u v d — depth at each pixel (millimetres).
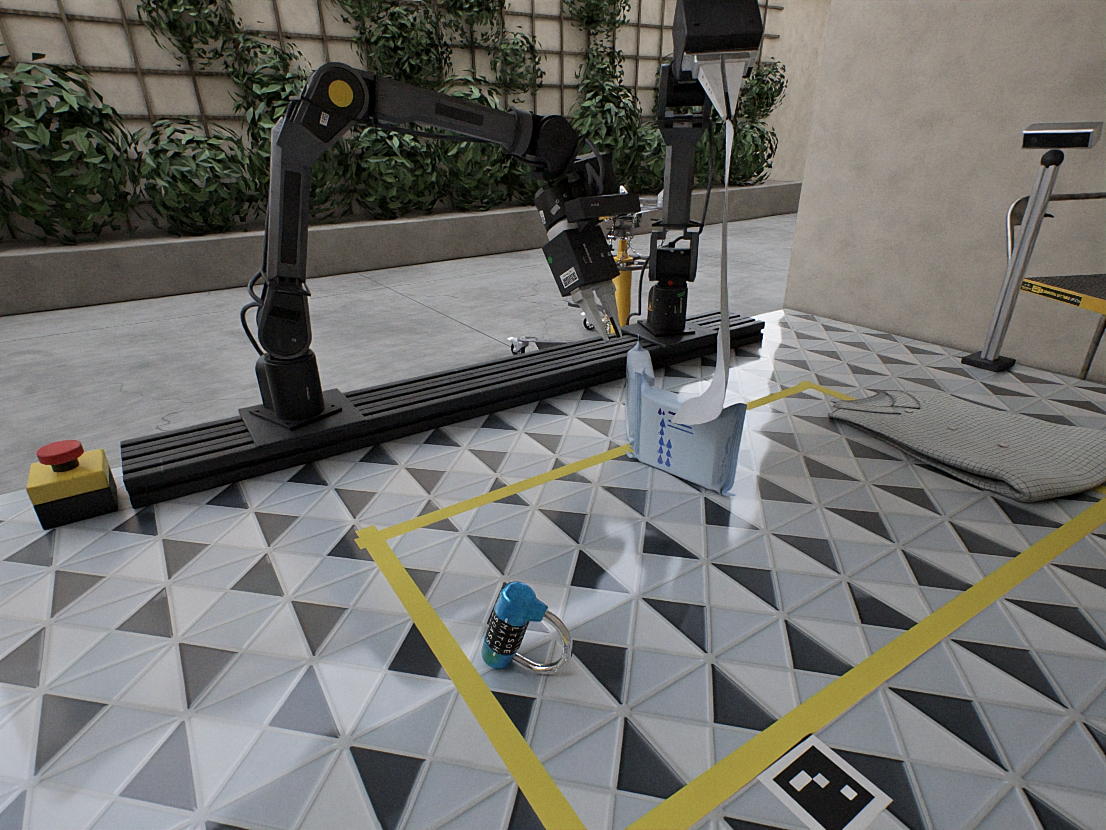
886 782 421
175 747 452
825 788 417
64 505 702
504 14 6099
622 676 501
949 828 395
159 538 683
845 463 809
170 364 3329
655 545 656
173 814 409
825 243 3822
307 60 5295
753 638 537
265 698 488
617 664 512
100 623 567
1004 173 3015
